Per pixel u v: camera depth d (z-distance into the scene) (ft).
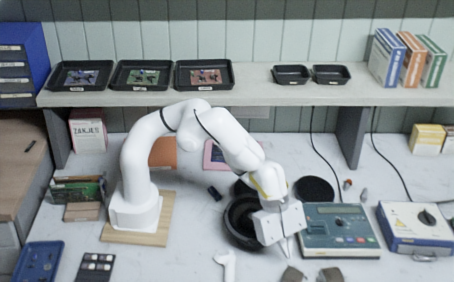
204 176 4.752
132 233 4.088
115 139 5.319
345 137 4.914
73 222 4.274
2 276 4.424
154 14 4.613
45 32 4.756
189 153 5.072
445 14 4.531
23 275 3.805
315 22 4.614
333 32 4.668
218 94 4.311
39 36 4.616
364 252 3.795
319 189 4.412
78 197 4.332
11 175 4.329
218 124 3.386
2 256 4.275
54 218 4.322
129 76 4.594
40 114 5.180
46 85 4.528
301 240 3.873
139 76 4.541
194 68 4.729
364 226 3.985
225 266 3.762
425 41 4.356
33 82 4.465
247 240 3.781
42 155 4.646
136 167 3.804
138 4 4.563
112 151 5.134
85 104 4.343
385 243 4.006
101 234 4.145
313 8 4.536
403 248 3.854
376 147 5.101
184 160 4.973
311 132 5.084
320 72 4.585
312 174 4.746
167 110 4.016
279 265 3.829
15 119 5.110
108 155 5.077
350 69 4.666
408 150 5.051
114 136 5.368
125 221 4.063
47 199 4.533
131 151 3.787
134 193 3.968
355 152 4.655
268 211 3.606
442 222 3.953
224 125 3.397
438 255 3.864
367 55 4.799
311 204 4.206
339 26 4.630
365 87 4.365
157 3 4.549
